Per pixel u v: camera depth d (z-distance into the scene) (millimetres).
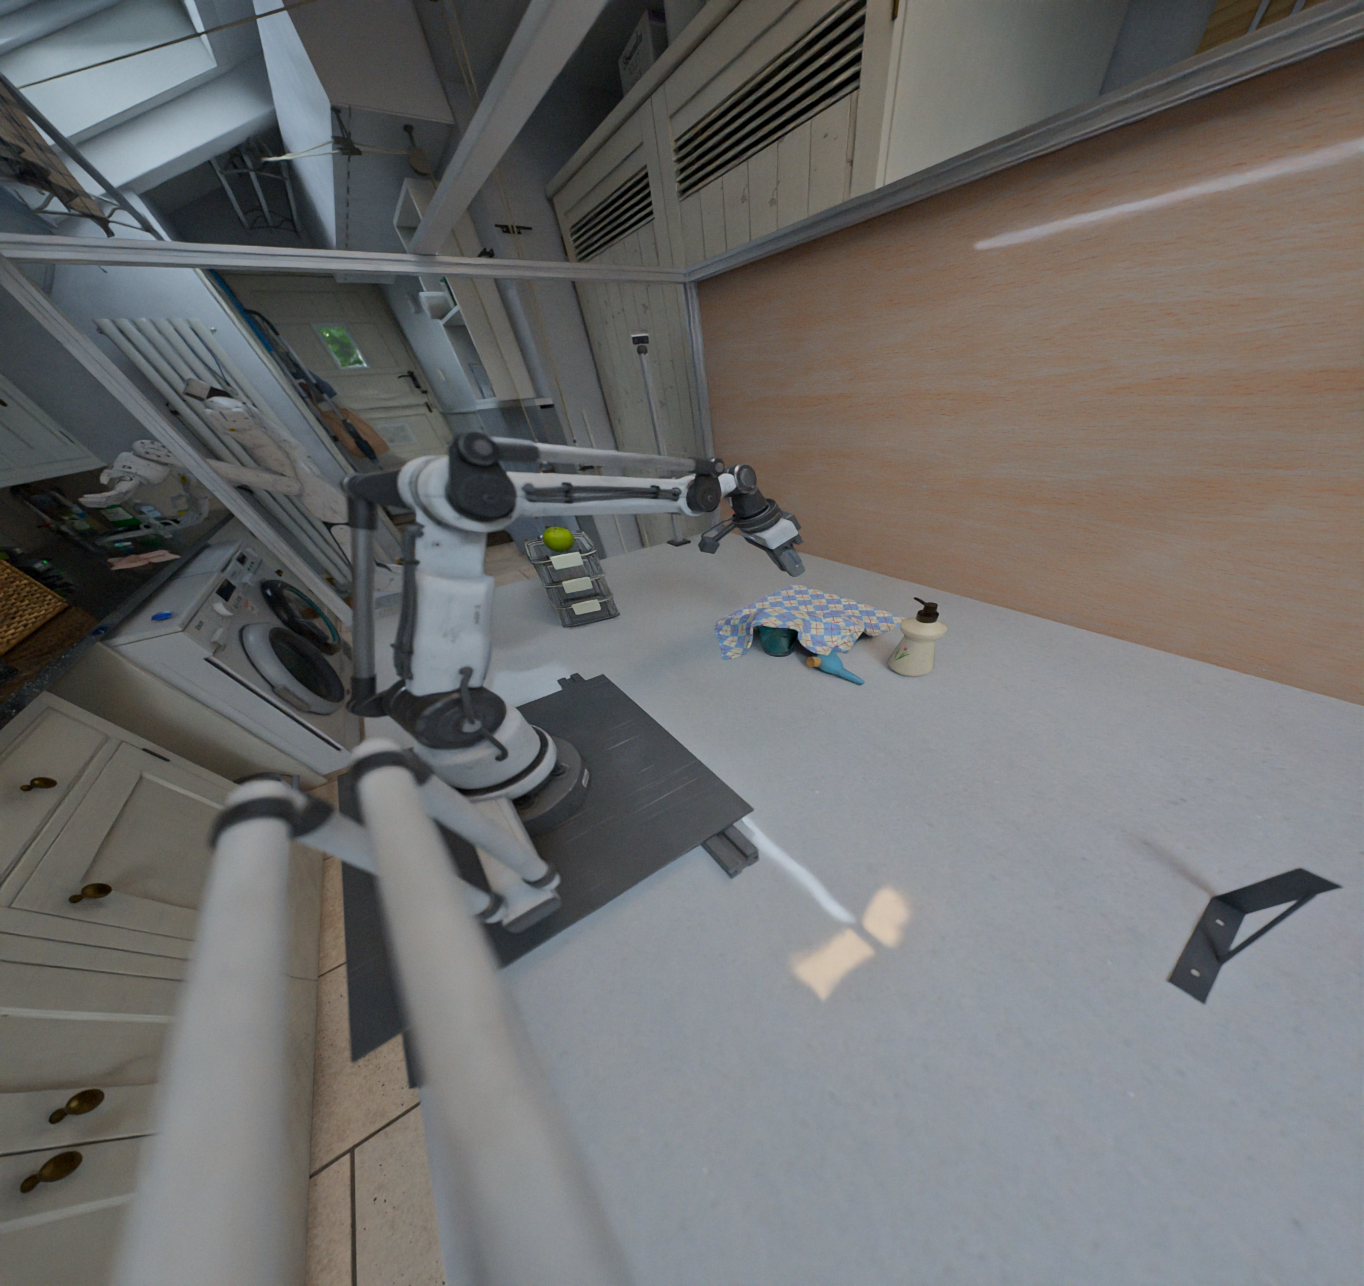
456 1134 75
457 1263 266
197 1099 84
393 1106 817
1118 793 512
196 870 913
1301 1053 316
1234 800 493
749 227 989
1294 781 508
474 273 833
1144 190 507
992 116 799
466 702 363
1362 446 491
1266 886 366
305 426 2332
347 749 1567
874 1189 278
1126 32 831
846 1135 298
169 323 1918
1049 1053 326
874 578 1098
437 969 100
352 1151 772
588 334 1743
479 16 1055
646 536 2387
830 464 1052
